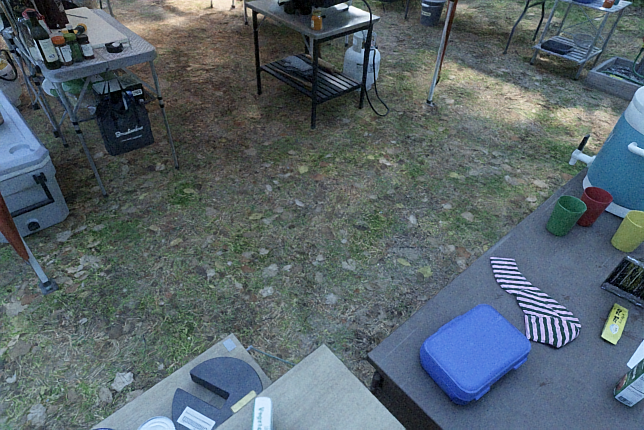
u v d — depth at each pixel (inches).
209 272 84.32
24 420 62.83
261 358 71.26
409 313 79.09
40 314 75.94
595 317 39.73
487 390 32.21
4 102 93.94
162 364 69.84
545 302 40.16
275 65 136.57
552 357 36.49
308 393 23.37
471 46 179.67
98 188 101.92
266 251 89.06
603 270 44.10
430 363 33.44
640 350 37.37
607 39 157.28
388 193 105.03
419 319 38.71
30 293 79.15
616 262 45.01
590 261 44.96
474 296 40.91
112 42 85.98
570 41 164.73
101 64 81.55
